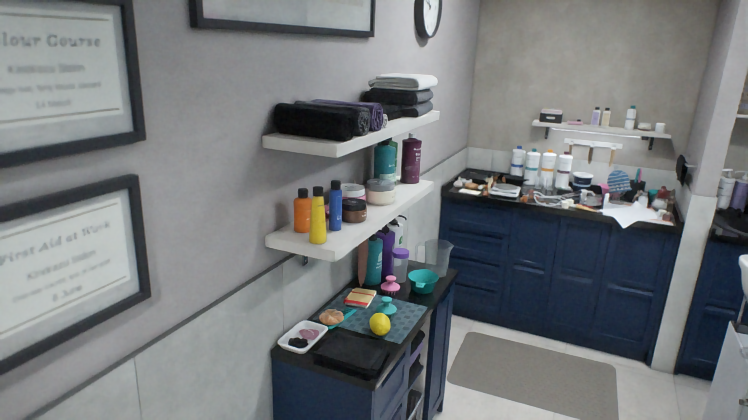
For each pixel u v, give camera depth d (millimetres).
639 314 3040
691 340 2924
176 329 1298
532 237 3180
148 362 1231
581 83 3376
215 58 1285
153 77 1122
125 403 1186
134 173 1117
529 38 3432
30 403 983
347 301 2038
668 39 3115
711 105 2698
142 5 1067
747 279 2132
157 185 1181
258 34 1422
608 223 2968
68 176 979
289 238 1595
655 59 3170
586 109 3405
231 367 1542
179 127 1214
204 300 1396
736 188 3089
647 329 3037
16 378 950
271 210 1619
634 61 3219
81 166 1000
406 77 1977
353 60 1958
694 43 3067
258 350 1663
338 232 1662
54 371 1019
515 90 3558
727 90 2567
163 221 1216
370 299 2063
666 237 2862
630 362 3134
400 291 2166
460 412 2648
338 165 1985
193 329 1359
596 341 3234
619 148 3375
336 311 1914
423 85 2002
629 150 3365
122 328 1156
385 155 2032
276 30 1454
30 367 971
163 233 1222
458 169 3657
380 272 2212
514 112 3600
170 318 1289
